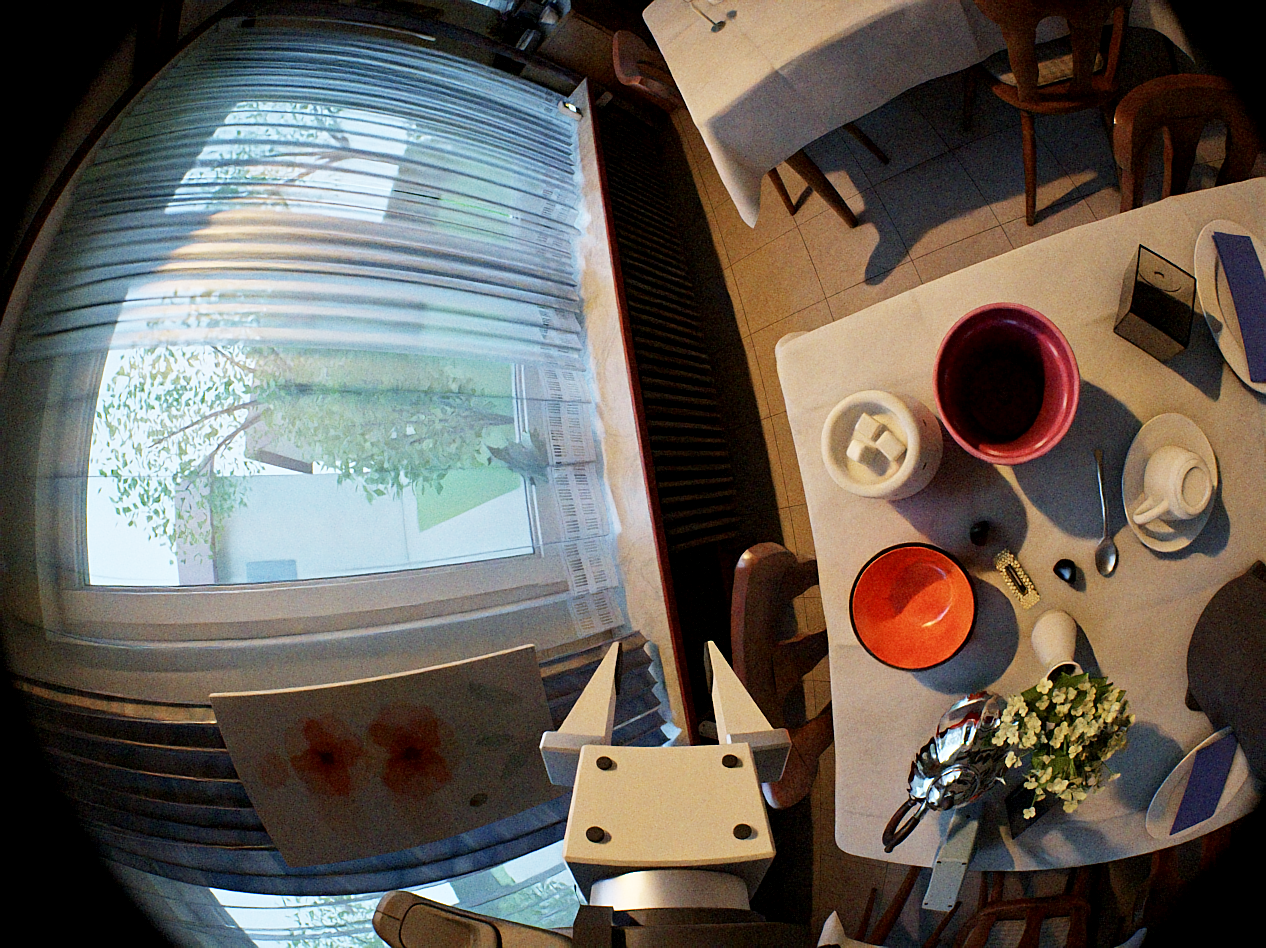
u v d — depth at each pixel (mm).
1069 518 274
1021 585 310
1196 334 127
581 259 1210
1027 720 155
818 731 561
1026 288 294
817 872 1099
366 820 373
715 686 196
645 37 1375
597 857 81
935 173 859
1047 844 178
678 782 113
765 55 492
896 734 402
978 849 258
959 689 350
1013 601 317
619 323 1061
